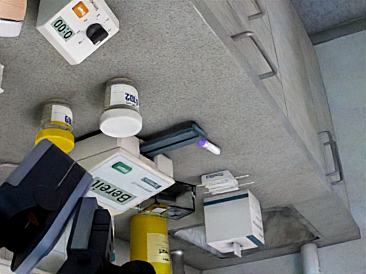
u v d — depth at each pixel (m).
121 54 0.669
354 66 1.907
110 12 0.581
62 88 0.731
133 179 0.881
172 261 1.558
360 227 1.656
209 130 0.876
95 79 0.717
